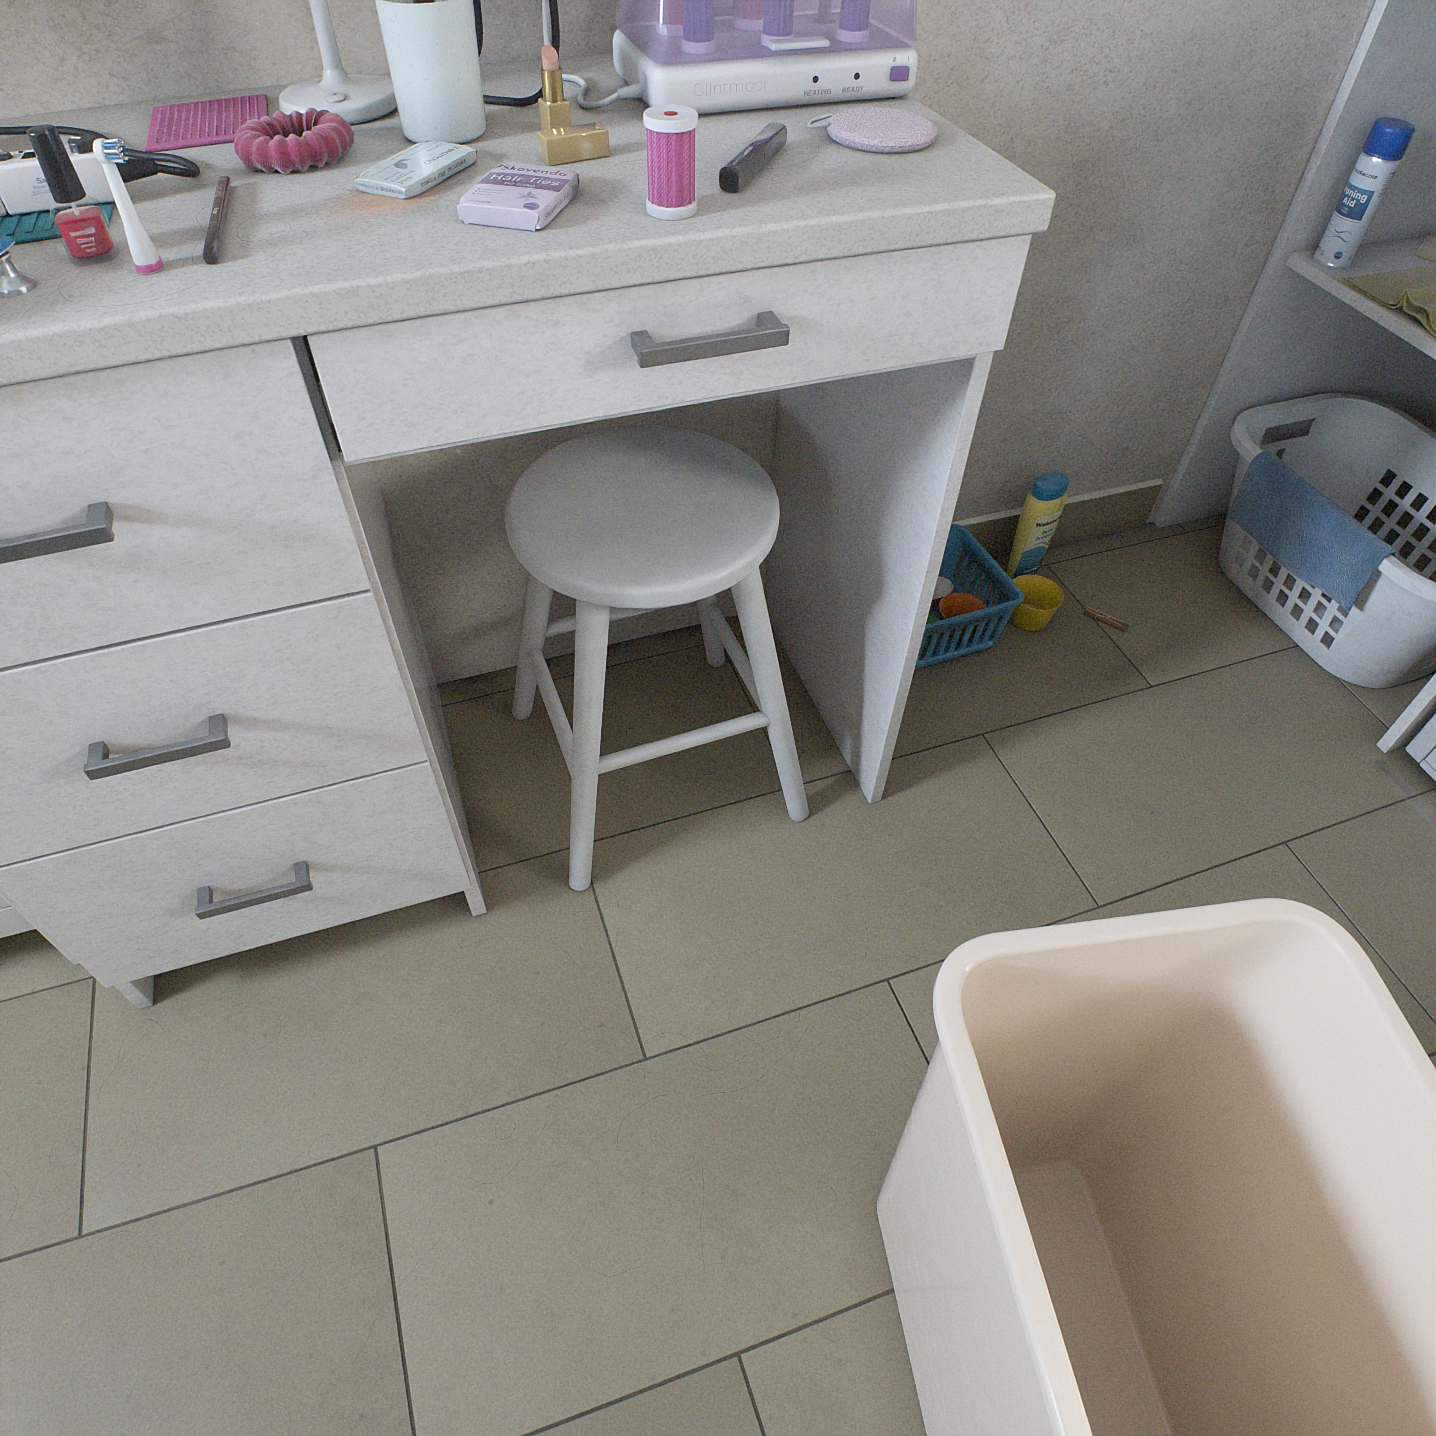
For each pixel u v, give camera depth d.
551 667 1.467
